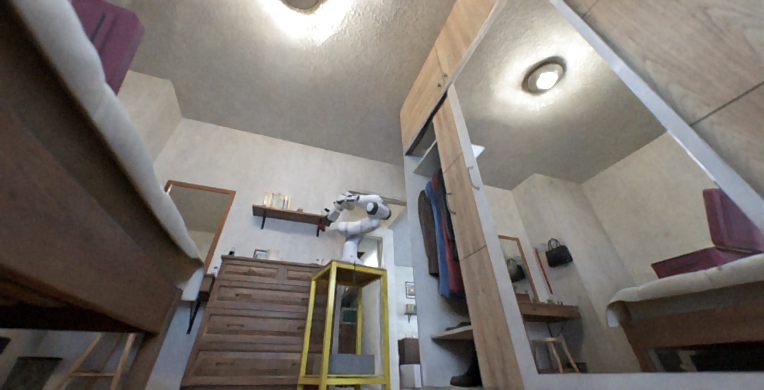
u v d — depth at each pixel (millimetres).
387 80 2744
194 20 2273
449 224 1793
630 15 908
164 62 2575
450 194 1761
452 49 2059
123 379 1829
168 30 2338
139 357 925
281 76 2701
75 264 520
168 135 2891
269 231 2719
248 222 2700
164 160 2768
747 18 650
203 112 3064
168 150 2842
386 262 4237
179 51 2489
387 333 1698
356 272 1949
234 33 2361
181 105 2983
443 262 1874
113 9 826
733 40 665
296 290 2065
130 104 2440
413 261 2018
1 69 370
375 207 1960
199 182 2761
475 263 1412
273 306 1954
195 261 1162
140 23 857
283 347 1838
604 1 1005
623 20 926
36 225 425
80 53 421
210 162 2925
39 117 434
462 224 1584
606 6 994
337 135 3367
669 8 805
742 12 660
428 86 2375
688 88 729
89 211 529
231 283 1947
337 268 1875
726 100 657
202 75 2688
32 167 401
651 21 844
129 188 699
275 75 2692
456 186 1721
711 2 718
